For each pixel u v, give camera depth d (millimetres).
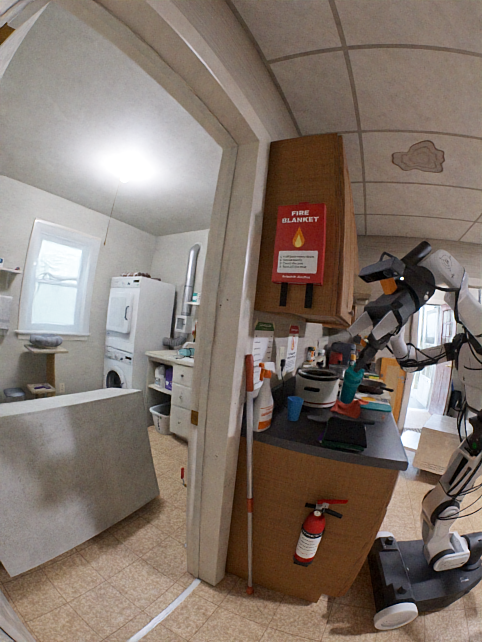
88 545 831
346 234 888
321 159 846
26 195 1695
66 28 393
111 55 627
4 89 563
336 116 1120
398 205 1966
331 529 719
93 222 2499
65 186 1845
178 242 3244
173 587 727
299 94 1006
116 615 469
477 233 1956
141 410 1446
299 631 508
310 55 735
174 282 3214
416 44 491
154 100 979
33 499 668
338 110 1069
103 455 1107
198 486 833
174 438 2441
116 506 1070
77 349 2482
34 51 434
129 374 2527
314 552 669
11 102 681
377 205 2069
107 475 1090
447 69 541
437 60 522
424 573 608
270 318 1100
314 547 665
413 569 660
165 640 410
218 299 857
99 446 1101
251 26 607
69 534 747
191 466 865
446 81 610
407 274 464
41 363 2068
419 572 626
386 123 1062
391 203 1966
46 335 2014
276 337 1195
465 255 2256
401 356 1030
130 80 811
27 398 1896
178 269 3200
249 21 580
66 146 1262
